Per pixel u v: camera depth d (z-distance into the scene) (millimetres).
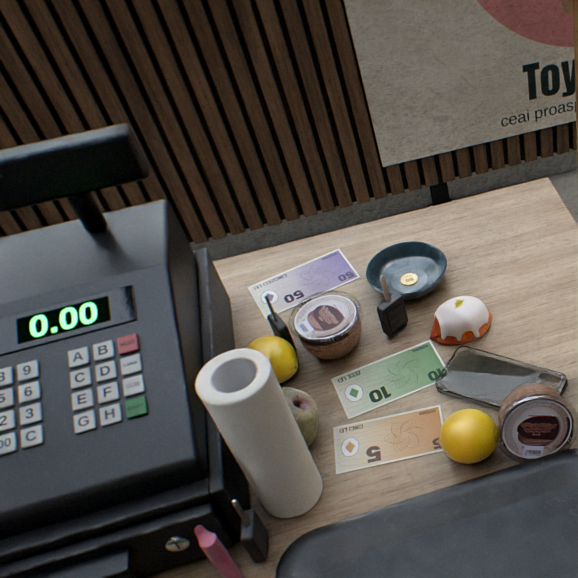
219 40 2139
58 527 747
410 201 2700
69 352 797
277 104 2291
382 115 2412
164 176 2329
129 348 801
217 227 2498
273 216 2535
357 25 2204
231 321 1055
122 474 745
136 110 2175
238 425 732
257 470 786
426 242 1161
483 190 2767
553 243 1141
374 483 876
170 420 771
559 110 2601
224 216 2480
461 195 2751
